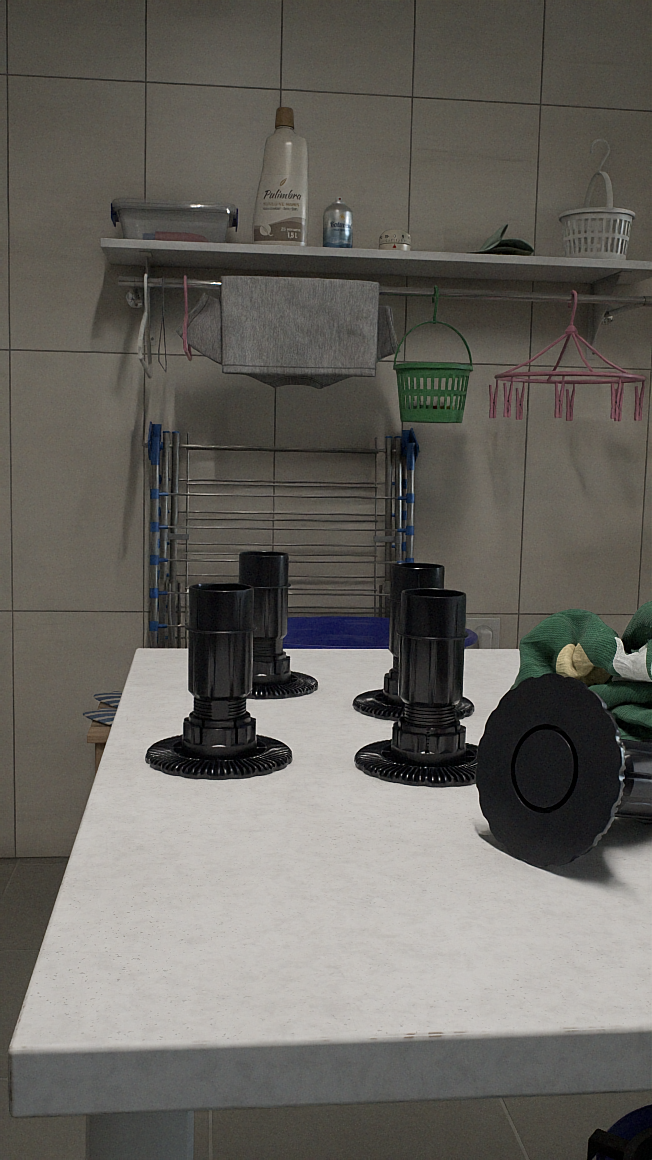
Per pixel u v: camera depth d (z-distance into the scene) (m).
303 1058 0.405
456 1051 0.411
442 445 2.667
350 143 2.558
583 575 2.744
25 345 2.536
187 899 0.524
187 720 0.753
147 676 1.008
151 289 2.548
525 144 2.601
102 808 0.649
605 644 0.805
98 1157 0.428
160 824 0.624
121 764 0.736
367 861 0.576
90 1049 0.396
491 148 2.594
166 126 2.510
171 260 2.455
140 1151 0.428
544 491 2.707
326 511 2.656
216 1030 0.408
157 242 2.308
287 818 0.639
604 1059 0.418
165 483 2.549
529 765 0.589
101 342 2.553
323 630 2.496
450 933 0.494
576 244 2.491
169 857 0.576
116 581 2.623
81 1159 1.566
